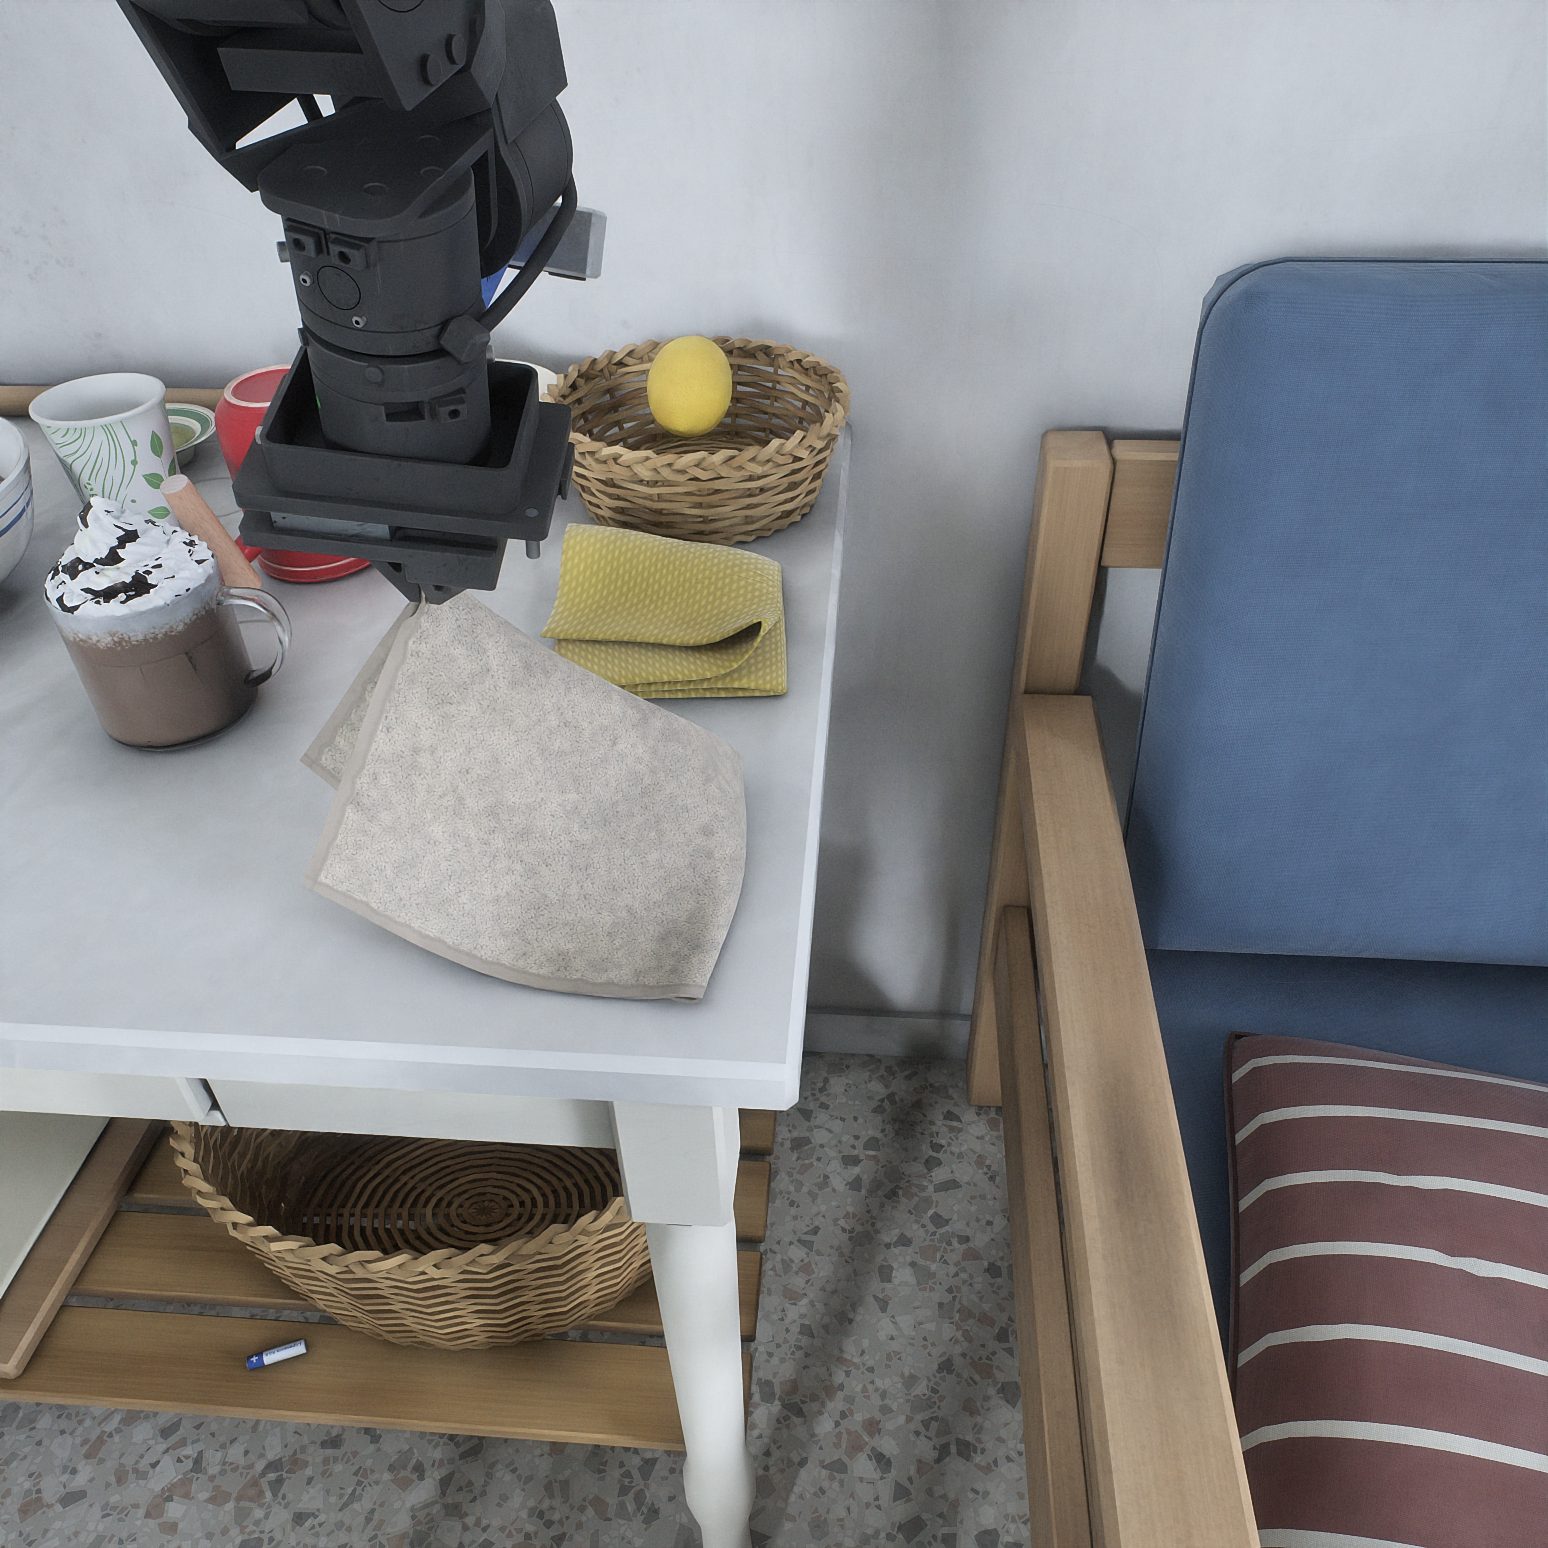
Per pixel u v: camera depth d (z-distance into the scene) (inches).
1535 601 34.10
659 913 22.72
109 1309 40.17
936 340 38.40
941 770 48.99
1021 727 41.12
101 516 24.95
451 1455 46.00
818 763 26.64
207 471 37.84
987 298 37.49
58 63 35.40
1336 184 34.80
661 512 32.80
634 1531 43.93
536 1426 37.13
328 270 14.52
